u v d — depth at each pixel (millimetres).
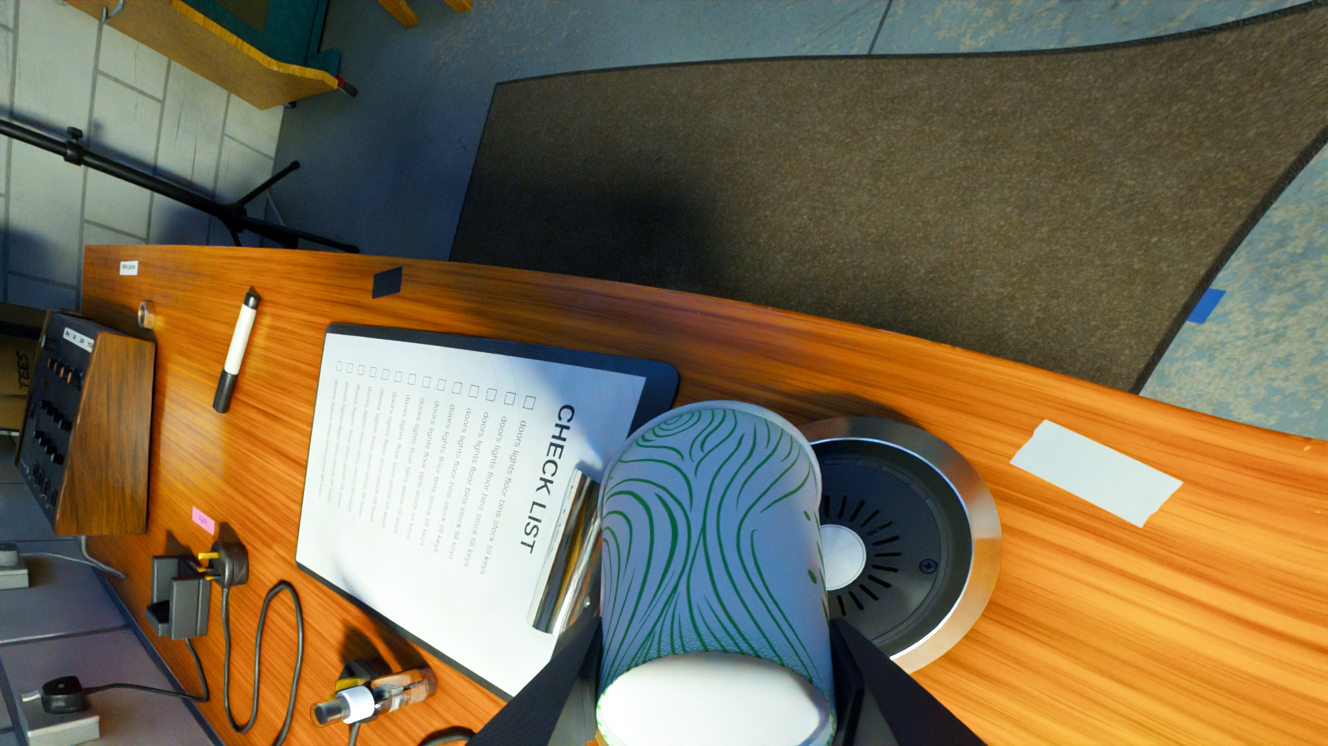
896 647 191
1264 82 488
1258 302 517
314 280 423
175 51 1359
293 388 466
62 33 1224
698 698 117
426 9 1273
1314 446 121
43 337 732
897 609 189
